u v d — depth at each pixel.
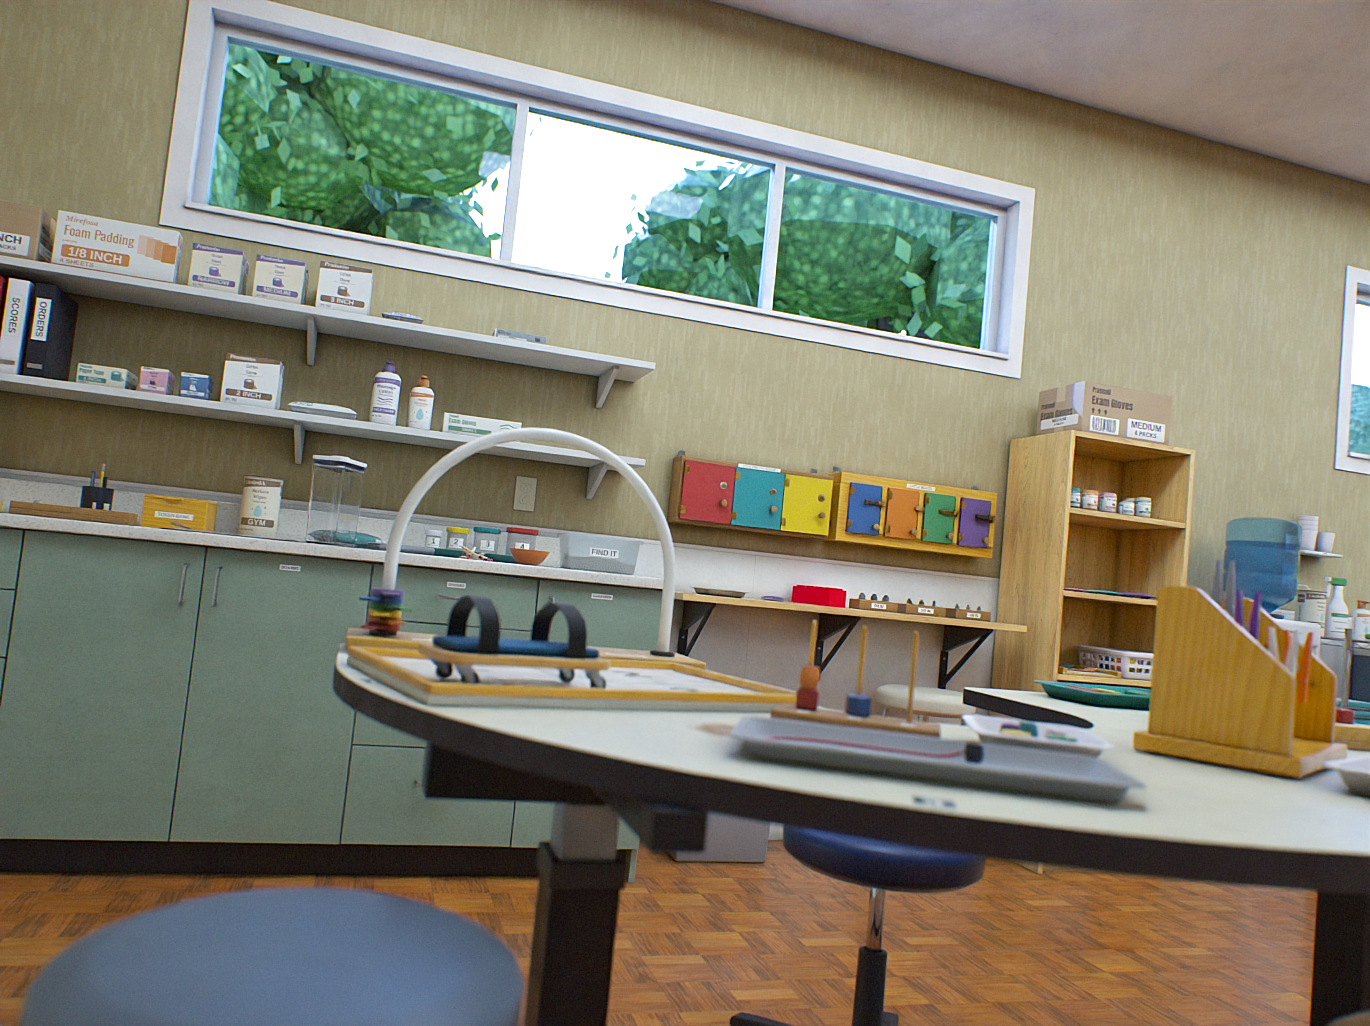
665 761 0.907
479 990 0.725
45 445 3.006
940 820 0.811
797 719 1.206
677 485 3.495
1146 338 4.221
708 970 2.355
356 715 2.734
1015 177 4.053
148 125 3.117
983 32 3.714
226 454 3.153
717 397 3.645
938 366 3.921
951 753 1.066
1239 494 4.342
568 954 1.134
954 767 0.928
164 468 3.100
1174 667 1.293
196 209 3.139
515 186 3.531
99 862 2.604
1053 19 3.590
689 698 1.268
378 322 3.041
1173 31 3.590
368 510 3.263
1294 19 3.451
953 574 3.899
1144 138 4.251
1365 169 4.483
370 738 2.742
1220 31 3.562
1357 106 3.967
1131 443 3.711
